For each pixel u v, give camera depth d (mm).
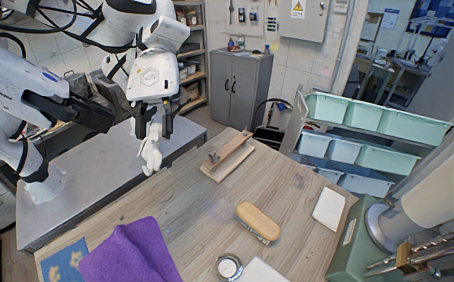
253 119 1685
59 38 1288
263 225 340
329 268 243
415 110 835
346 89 1499
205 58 2051
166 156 663
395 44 1876
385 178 648
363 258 189
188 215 446
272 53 1396
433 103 610
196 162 599
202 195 490
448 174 96
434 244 80
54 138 1699
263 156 569
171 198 498
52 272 333
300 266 279
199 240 386
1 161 933
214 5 1574
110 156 707
